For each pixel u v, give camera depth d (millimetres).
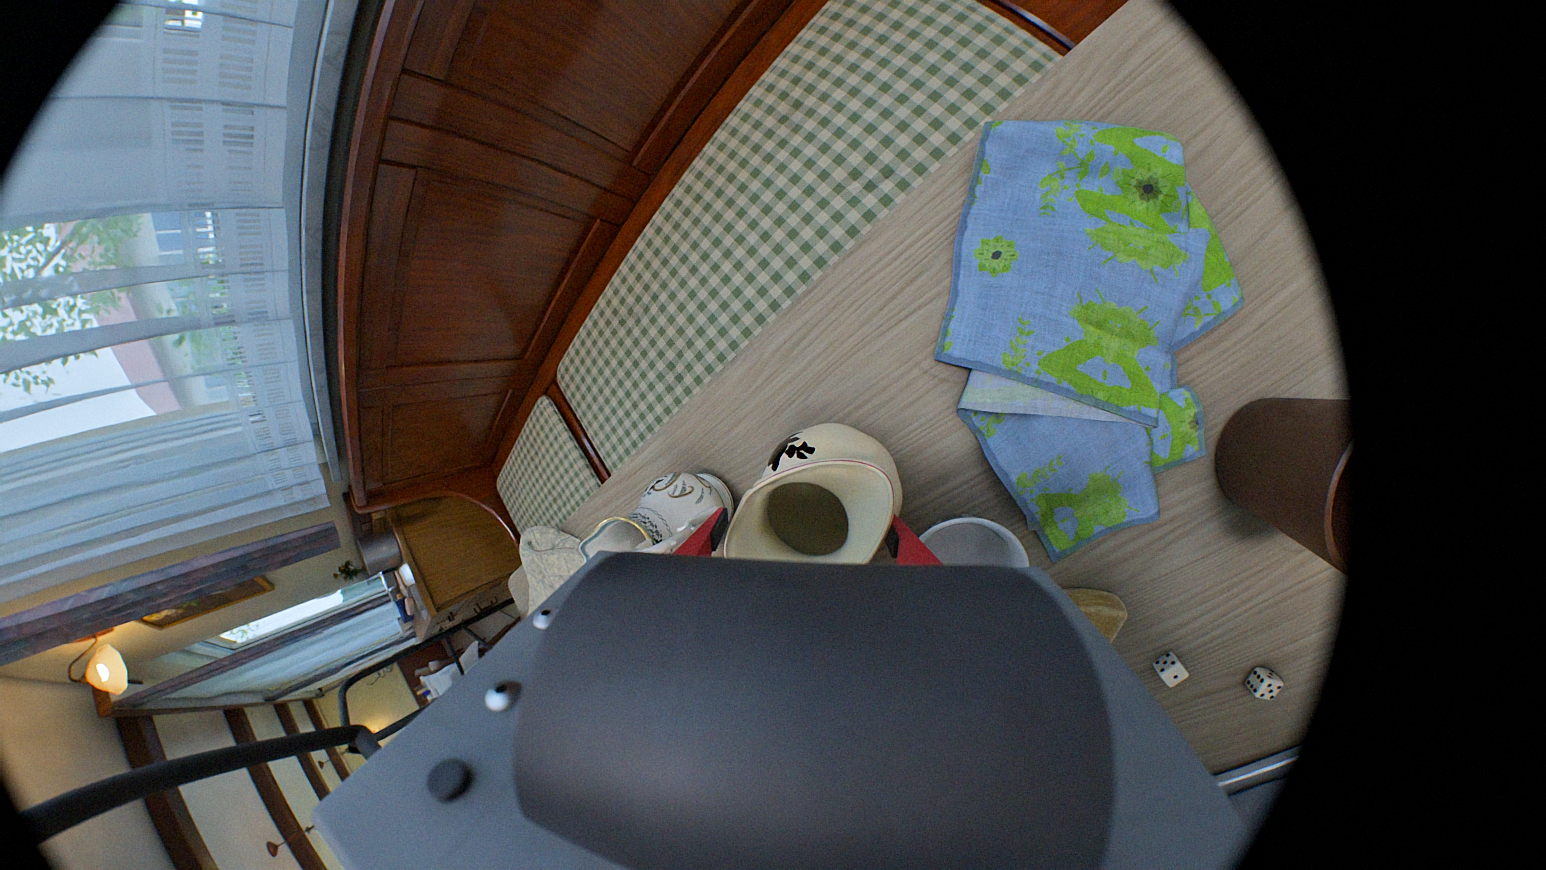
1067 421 123
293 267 461
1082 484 128
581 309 794
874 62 271
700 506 254
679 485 263
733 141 433
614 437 778
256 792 1588
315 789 2629
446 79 277
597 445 826
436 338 661
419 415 838
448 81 280
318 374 551
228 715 1763
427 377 738
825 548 228
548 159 449
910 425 201
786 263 447
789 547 196
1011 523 169
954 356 168
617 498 411
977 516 166
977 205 136
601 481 900
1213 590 79
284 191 349
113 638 601
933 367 183
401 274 494
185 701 1122
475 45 254
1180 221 60
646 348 653
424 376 729
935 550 200
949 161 140
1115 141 65
